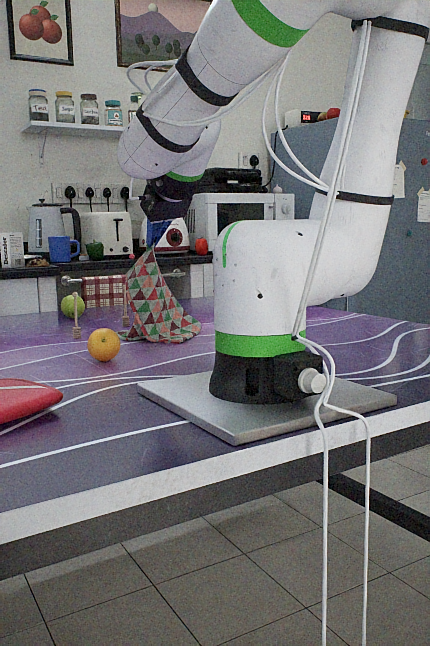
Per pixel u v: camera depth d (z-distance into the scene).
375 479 2.289
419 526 1.527
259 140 3.042
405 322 1.539
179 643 1.415
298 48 3.086
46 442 0.734
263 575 1.681
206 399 0.848
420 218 2.723
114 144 2.665
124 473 0.638
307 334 1.402
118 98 2.647
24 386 0.857
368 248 0.918
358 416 0.775
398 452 0.865
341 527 1.936
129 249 2.370
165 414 0.833
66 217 2.601
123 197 2.666
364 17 0.795
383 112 0.855
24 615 1.529
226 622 1.486
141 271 1.348
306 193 2.805
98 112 2.461
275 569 1.709
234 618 1.501
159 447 0.710
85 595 1.606
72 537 0.608
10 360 1.190
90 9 2.535
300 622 1.481
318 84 3.179
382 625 1.464
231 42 0.785
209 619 1.499
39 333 1.485
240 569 1.712
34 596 1.609
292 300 0.820
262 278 0.800
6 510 0.560
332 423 0.783
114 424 0.796
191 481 0.666
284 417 0.764
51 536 0.596
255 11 0.744
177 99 0.901
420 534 1.527
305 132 2.767
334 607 1.536
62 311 1.702
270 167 3.097
